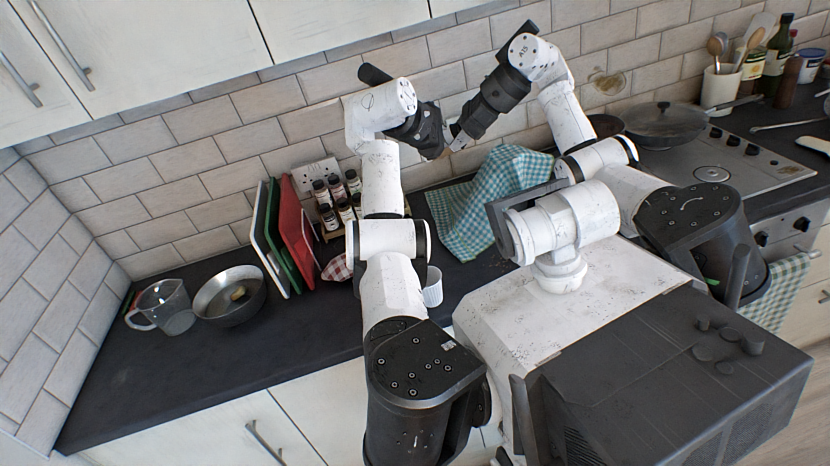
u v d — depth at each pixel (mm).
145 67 828
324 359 1014
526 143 1521
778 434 1463
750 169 1209
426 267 645
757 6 1430
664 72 1489
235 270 1237
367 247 629
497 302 492
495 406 447
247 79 1186
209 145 1262
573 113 796
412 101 731
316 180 1361
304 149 1340
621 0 1309
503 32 1280
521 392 354
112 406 1036
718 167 1235
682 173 1263
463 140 954
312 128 1308
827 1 1481
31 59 776
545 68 838
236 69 869
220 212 1392
